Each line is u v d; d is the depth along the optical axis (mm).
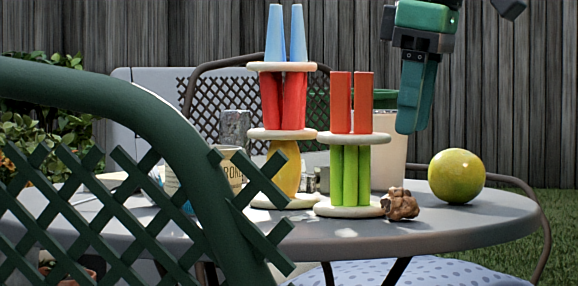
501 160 8644
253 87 2556
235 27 8261
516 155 8618
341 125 1310
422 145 8772
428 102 1291
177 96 2511
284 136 1357
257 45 8826
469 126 8684
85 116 4480
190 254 443
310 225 1240
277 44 1372
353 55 8868
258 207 1375
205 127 2473
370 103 1300
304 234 1176
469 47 8651
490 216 1310
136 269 2396
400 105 1222
